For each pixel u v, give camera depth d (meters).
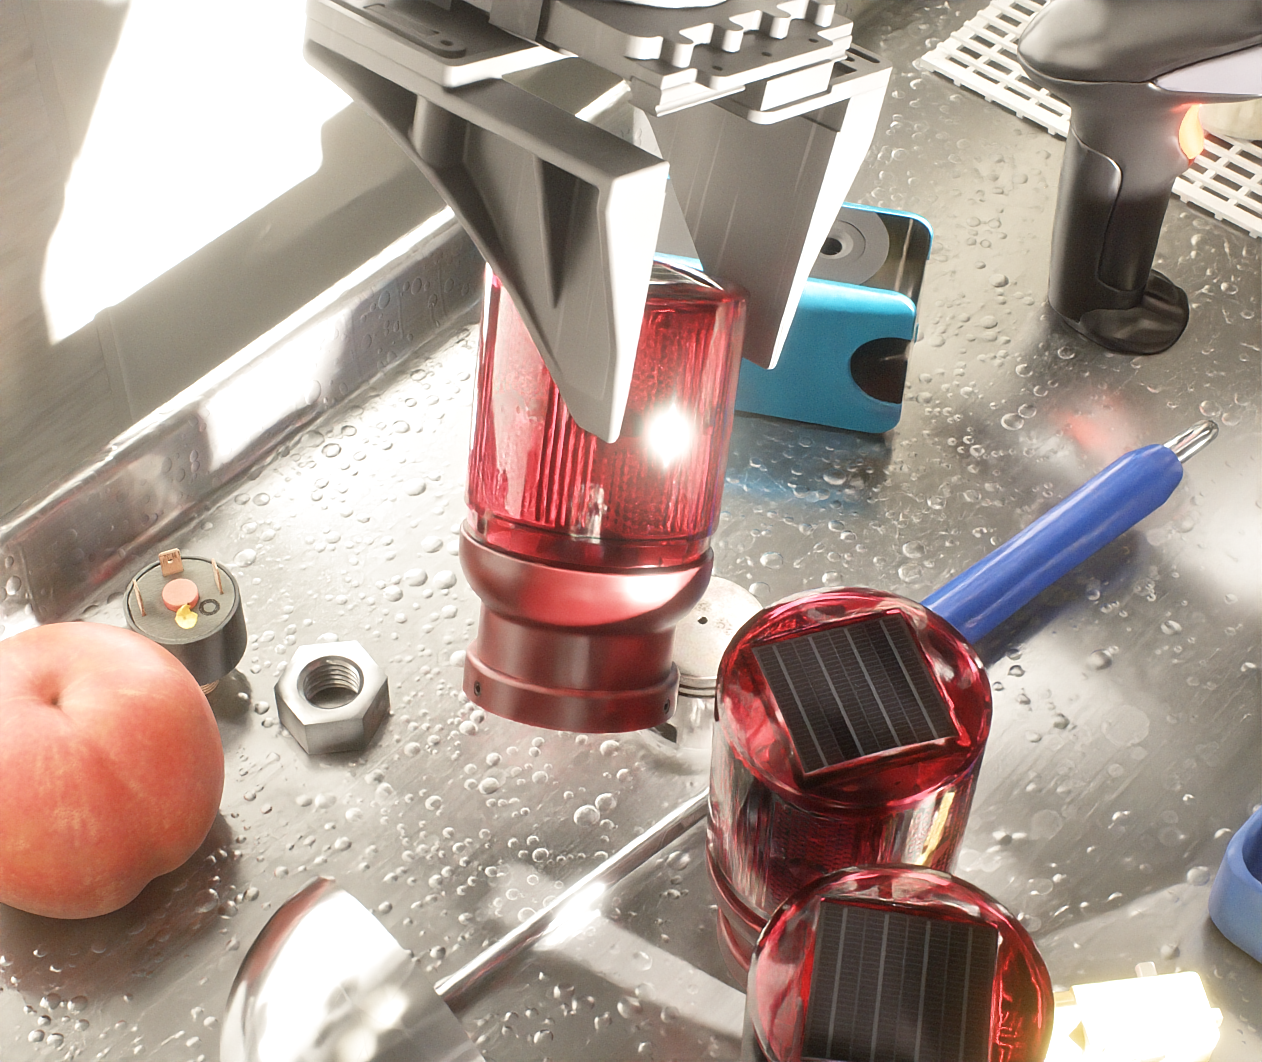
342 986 0.557
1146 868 0.695
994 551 0.738
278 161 0.820
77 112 0.731
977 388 0.821
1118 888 0.690
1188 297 0.852
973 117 0.915
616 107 0.856
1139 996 0.642
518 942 0.663
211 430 0.763
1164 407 0.817
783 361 0.786
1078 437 0.807
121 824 0.632
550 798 0.706
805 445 0.802
